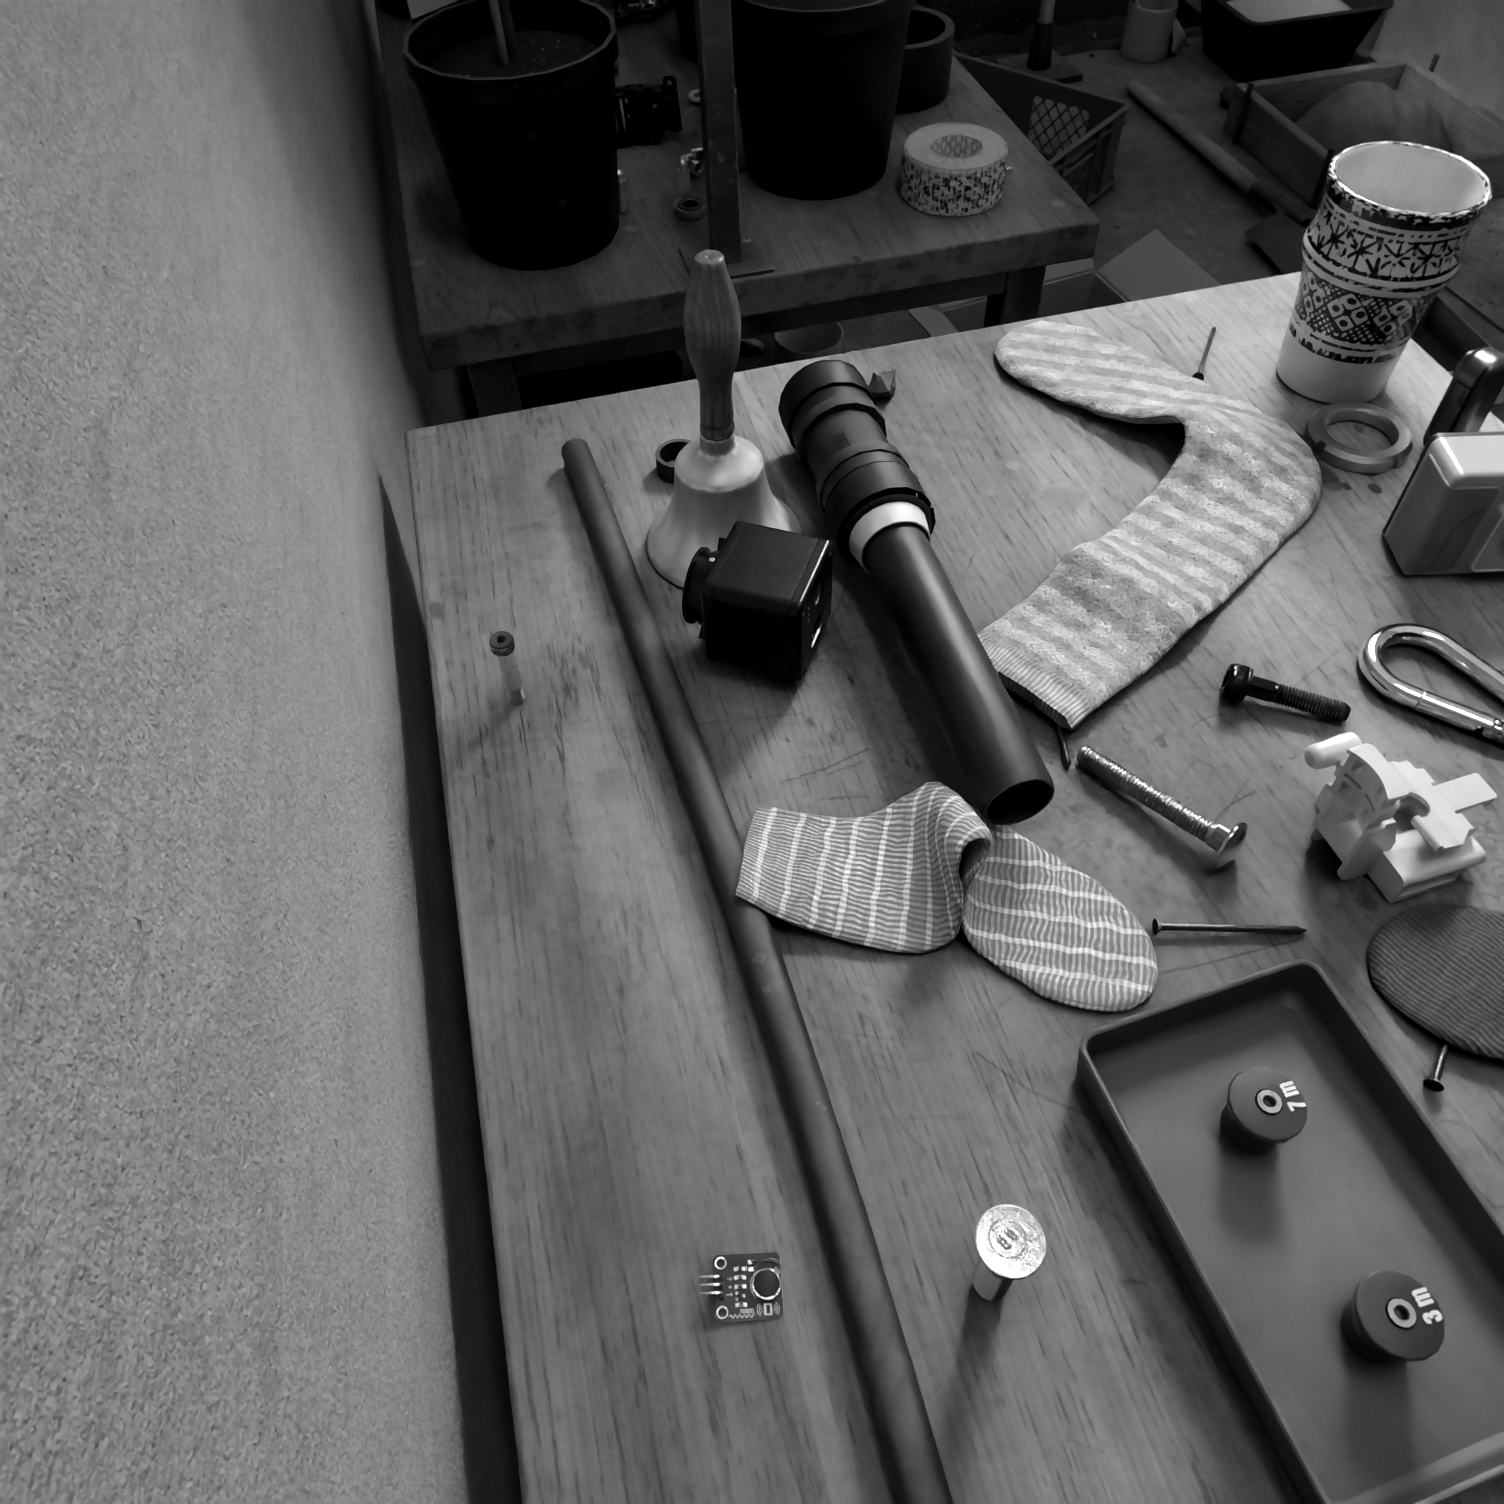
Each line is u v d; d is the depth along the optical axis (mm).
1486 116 2467
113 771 227
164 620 274
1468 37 3284
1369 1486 348
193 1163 224
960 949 466
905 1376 359
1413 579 586
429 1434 346
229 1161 241
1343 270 612
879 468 568
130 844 227
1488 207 2427
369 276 881
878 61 995
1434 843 455
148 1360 190
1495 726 515
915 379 704
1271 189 2387
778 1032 430
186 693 278
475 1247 474
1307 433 652
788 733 537
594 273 1016
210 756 285
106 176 304
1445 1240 390
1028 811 485
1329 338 646
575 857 498
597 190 992
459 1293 426
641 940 473
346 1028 353
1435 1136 393
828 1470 357
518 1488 453
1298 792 508
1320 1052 431
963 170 1024
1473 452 546
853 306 1083
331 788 402
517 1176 415
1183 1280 387
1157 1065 430
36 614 209
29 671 202
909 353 721
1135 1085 426
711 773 507
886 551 549
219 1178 234
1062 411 680
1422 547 569
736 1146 420
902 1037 443
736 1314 384
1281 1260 387
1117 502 629
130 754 237
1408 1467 350
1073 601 569
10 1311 156
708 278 494
